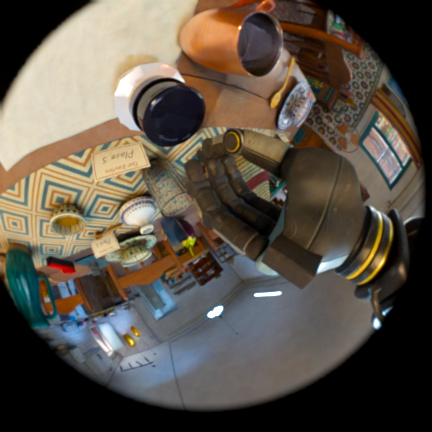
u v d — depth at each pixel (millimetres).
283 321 1379
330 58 131
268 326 1506
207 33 60
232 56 74
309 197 61
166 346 2150
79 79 67
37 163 82
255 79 216
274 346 892
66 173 133
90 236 265
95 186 192
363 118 804
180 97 60
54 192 129
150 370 907
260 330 1520
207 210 146
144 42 78
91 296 1607
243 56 116
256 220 133
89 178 172
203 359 1233
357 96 716
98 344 1202
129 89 70
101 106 113
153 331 2723
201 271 4784
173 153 265
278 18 351
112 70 87
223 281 4700
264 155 100
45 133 73
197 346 1836
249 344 1255
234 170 188
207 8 57
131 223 279
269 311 1991
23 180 67
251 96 256
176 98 60
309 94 380
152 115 60
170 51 105
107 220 275
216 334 2145
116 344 1740
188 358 1373
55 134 87
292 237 62
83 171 156
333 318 615
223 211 142
